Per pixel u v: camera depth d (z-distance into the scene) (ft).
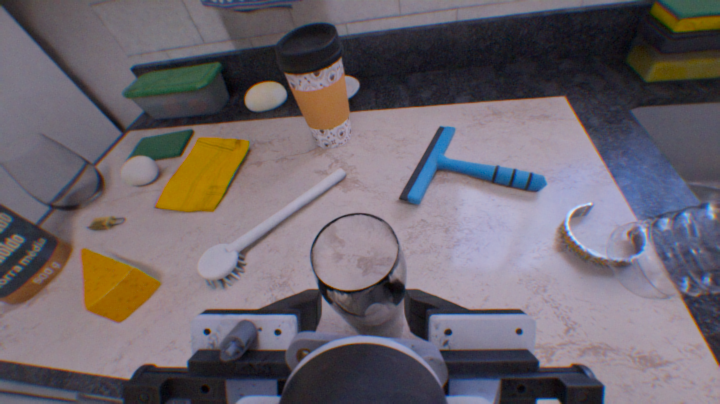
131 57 2.066
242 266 1.142
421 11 1.660
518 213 1.094
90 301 0.966
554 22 1.578
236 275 1.089
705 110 1.442
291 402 0.241
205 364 0.359
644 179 1.111
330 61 1.162
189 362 0.359
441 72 1.848
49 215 1.570
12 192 1.764
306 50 1.160
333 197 1.297
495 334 0.383
